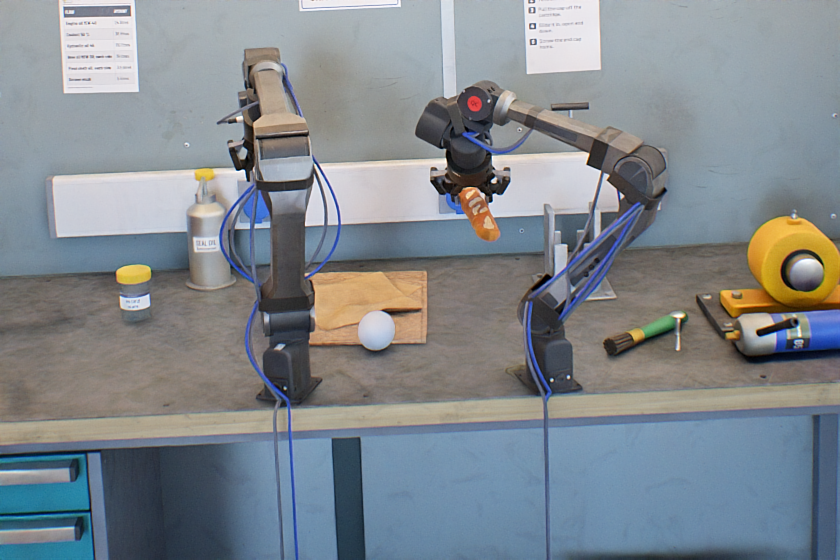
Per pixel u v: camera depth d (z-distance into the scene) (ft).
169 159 9.260
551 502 9.890
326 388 7.408
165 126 9.220
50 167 9.253
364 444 9.784
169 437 7.354
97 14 9.077
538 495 9.879
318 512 9.867
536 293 7.094
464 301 8.593
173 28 9.107
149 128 9.220
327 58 9.163
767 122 9.301
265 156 6.869
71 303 8.847
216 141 9.245
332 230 9.369
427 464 9.820
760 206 9.402
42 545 7.429
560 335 7.252
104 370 7.769
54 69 9.138
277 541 9.899
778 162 9.351
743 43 9.203
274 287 7.168
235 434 7.359
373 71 9.184
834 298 8.023
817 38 9.207
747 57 9.220
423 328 8.141
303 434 7.367
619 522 9.928
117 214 9.200
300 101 9.210
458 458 9.817
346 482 9.817
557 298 7.137
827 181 9.381
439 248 9.407
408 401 7.209
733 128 9.303
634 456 9.842
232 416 7.201
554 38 9.168
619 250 6.998
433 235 9.390
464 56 9.179
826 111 9.296
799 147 9.335
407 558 9.943
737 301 8.039
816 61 9.234
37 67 9.133
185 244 9.365
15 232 9.326
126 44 9.116
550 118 7.064
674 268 9.021
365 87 9.202
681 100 9.262
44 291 9.089
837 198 9.403
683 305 8.374
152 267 9.389
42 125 9.202
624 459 9.844
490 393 7.262
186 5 9.082
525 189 9.227
